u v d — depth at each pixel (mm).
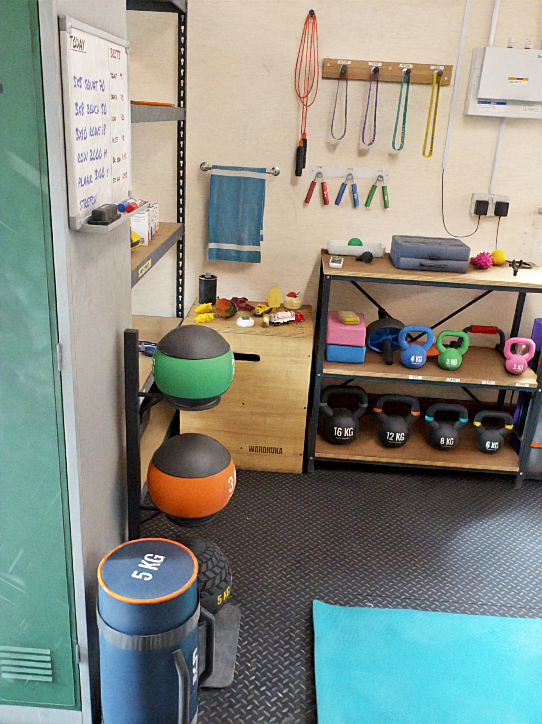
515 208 2718
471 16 2476
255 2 2495
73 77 1067
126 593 1269
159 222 2747
